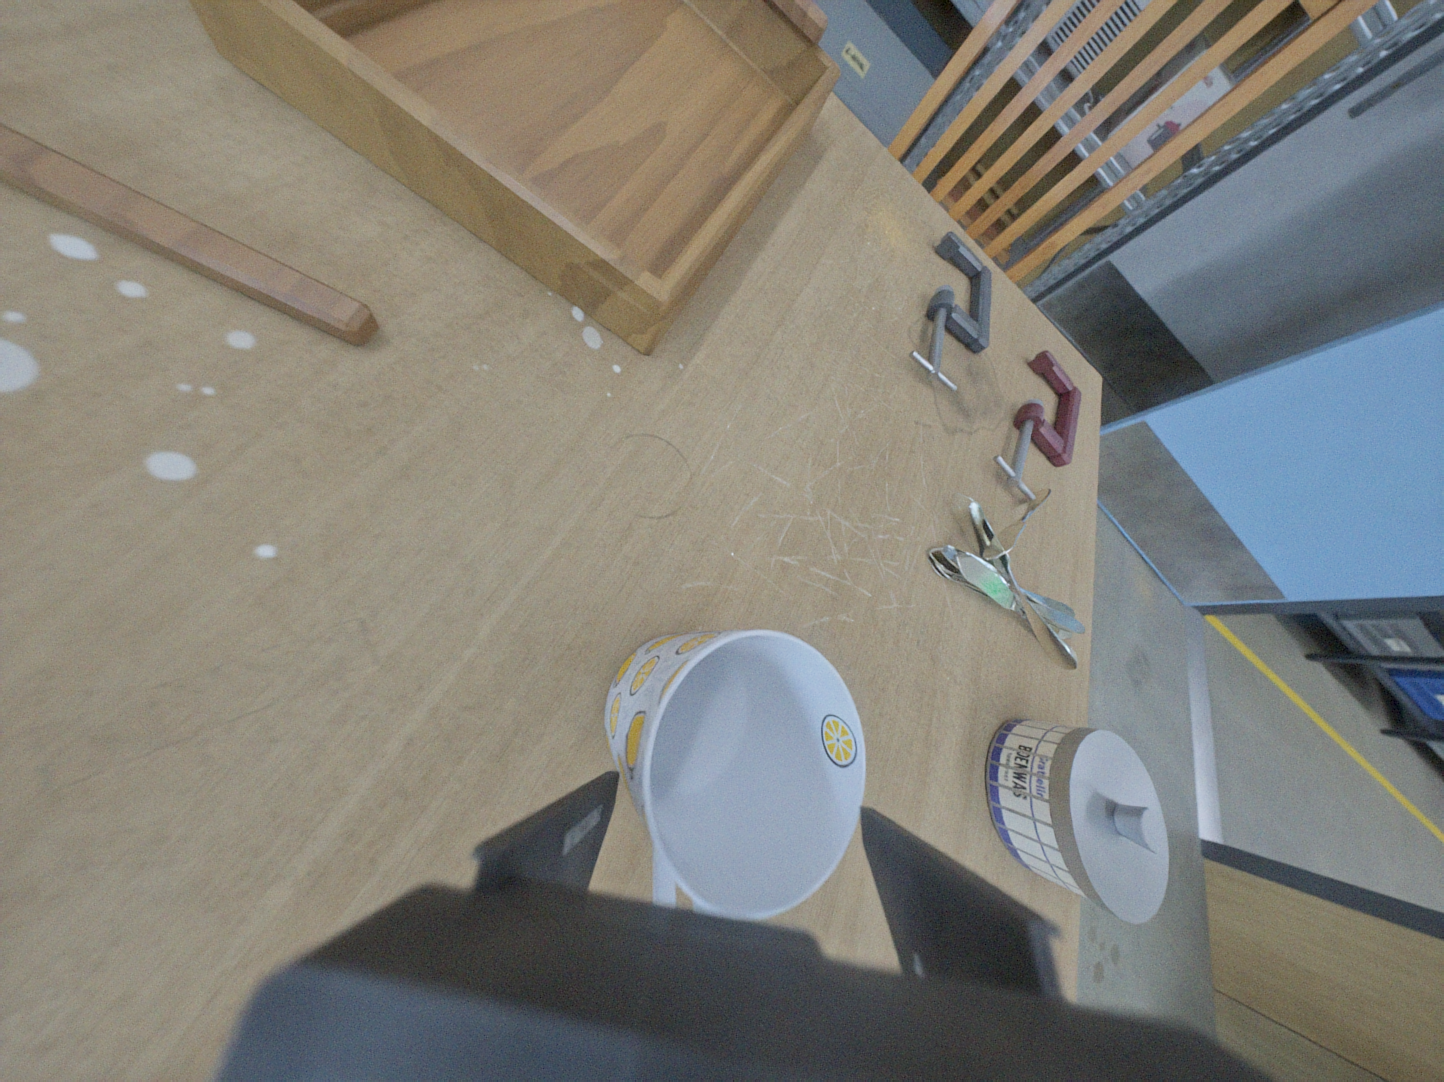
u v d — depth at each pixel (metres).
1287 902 1.256
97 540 0.132
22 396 0.133
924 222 0.421
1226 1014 1.233
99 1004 0.110
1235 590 1.694
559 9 0.272
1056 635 0.293
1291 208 1.484
